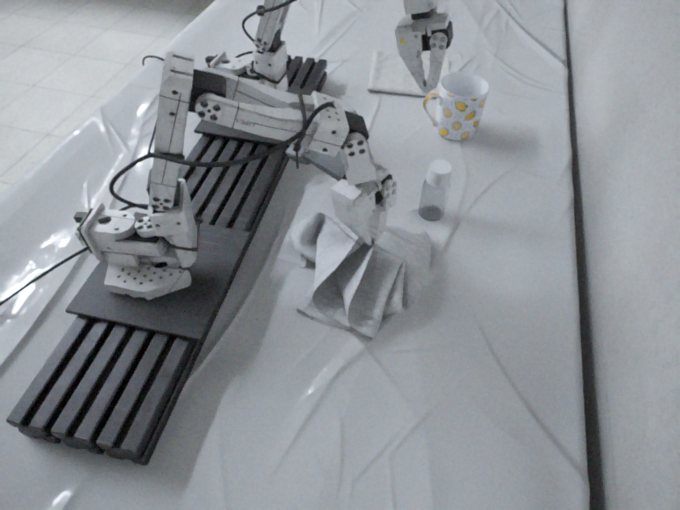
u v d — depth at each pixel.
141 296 0.539
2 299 0.593
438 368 0.547
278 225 0.686
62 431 0.451
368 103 0.897
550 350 0.555
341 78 0.953
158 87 0.904
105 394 0.475
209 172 0.713
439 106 0.801
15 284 0.608
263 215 0.700
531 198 0.730
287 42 1.044
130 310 0.532
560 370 0.537
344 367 0.544
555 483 0.460
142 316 0.528
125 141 0.801
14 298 0.595
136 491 0.456
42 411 0.462
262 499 0.454
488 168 0.782
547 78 0.955
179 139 0.414
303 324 0.581
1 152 1.932
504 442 0.492
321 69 0.894
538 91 0.927
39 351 0.549
